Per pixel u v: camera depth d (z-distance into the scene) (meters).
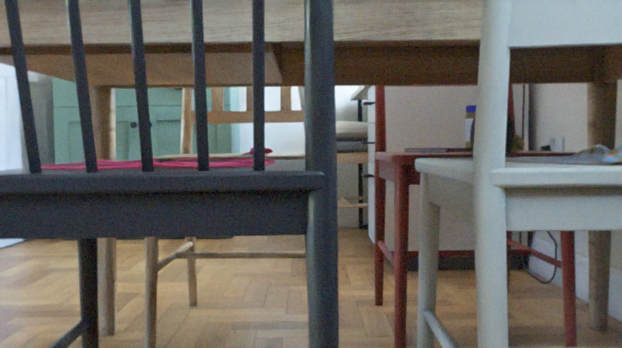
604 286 1.557
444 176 0.818
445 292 1.968
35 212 0.651
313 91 0.632
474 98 2.243
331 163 0.648
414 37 0.855
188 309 1.802
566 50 1.530
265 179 0.640
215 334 1.563
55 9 0.851
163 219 0.655
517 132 2.250
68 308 1.828
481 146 0.659
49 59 1.007
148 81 1.378
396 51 1.529
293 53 1.529
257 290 2.024
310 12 0.618
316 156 0.643
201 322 1.670
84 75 0.630
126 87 1.533
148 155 0.653
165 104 3.037
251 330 1.592
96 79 1.323
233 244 2.949
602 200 0.666
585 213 0.667
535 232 2.276
